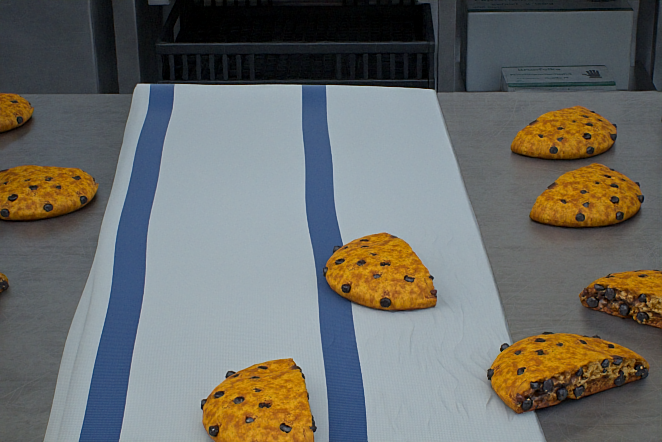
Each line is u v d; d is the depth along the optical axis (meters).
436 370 0.776
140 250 0.918
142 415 0.736
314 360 0.787
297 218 0.963
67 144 1.103
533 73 2.884
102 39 2.558
